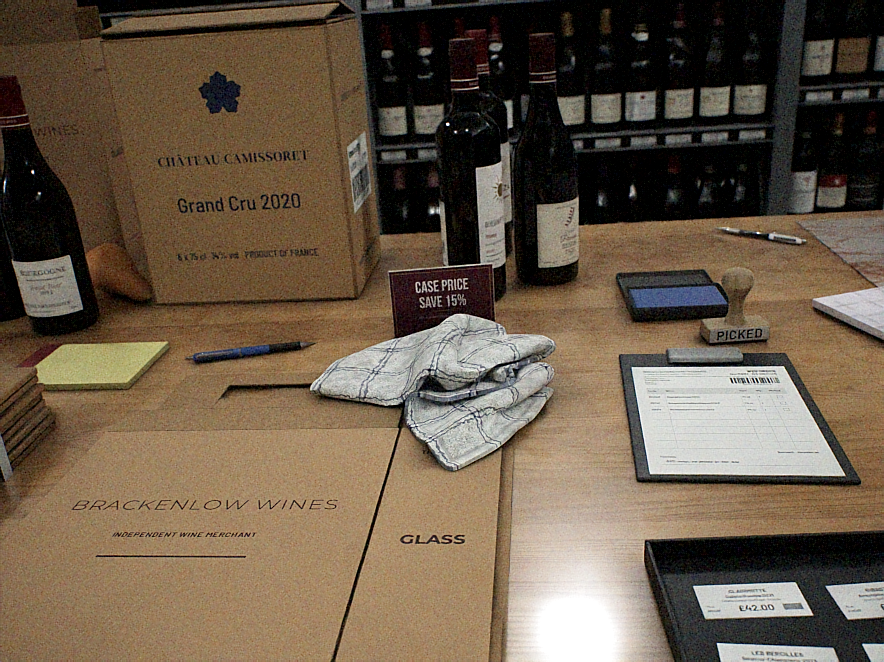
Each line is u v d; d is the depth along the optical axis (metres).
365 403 0.771
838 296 0.920
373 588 0.531
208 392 0.816
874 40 2.064
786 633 0.476
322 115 0.969
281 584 0.541
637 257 1.133
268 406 0.779
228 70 0.959
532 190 1.006
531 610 0.512
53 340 0.995
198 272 1.061
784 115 2.098
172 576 0.556
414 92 2.166
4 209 0.953
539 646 0.484
